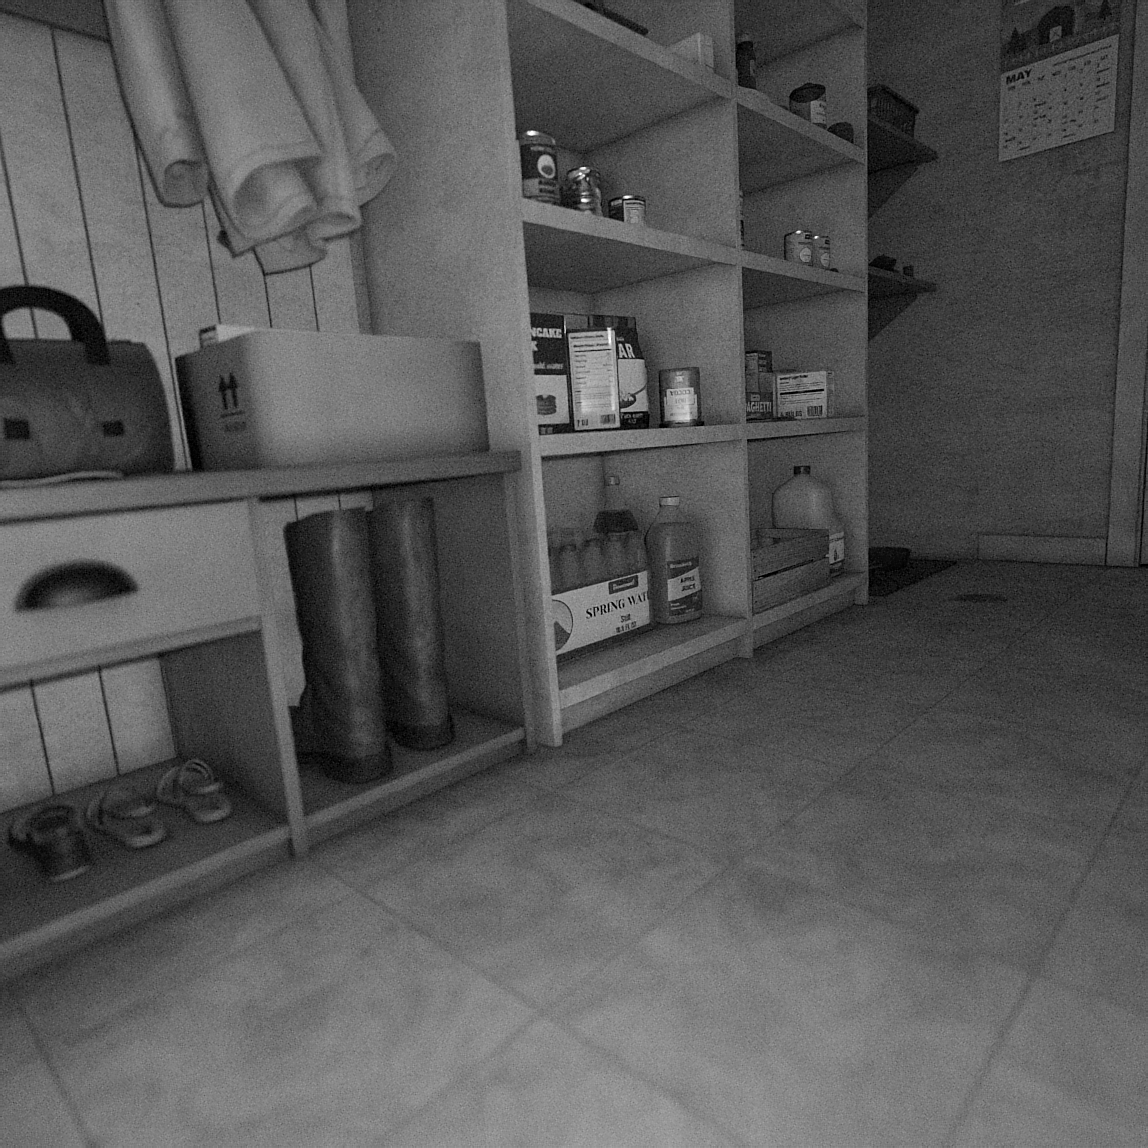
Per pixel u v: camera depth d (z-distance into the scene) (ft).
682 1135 1.786
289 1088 1.999
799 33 6.138
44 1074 2.104
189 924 2.751
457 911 2.717
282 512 4.254
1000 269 8.042
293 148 2.878
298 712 3.693
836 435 6.774
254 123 2.782
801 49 6.395
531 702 4.029
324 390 3.140
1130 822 2.991
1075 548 7.988
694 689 4.912
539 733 4.197
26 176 3.324
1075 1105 1.793
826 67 6.283
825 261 6.245
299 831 3.138
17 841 3.017
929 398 8.747
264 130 2.802
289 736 3.077
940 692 4.551
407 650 3.704
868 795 3.354
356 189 3.532
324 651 3.384
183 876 2.833
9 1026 2.299
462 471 3.499
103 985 2.454
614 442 4.288
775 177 6.530
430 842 3.212
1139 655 4.969
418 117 3.987
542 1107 1.888
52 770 3.557
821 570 6.278
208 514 2.739
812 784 3.494
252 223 3.003
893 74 8.412
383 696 3.980
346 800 3.301
